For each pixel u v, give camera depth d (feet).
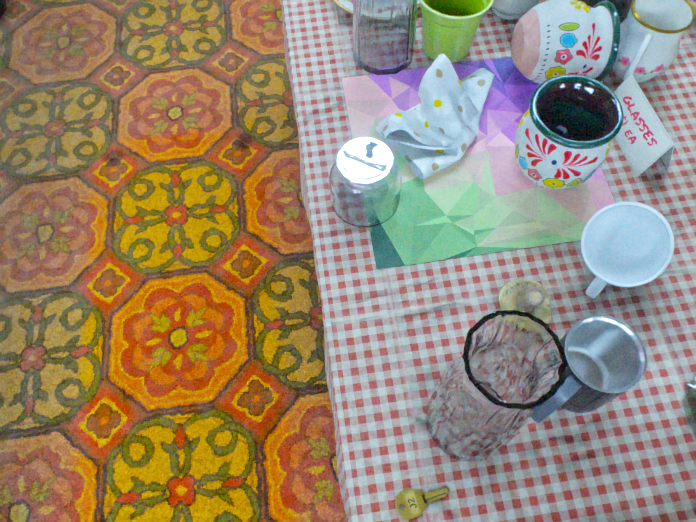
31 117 5.535
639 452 1.800
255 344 4.516
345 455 1.814
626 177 2.236
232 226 4.974
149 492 4.064
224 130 5.420
